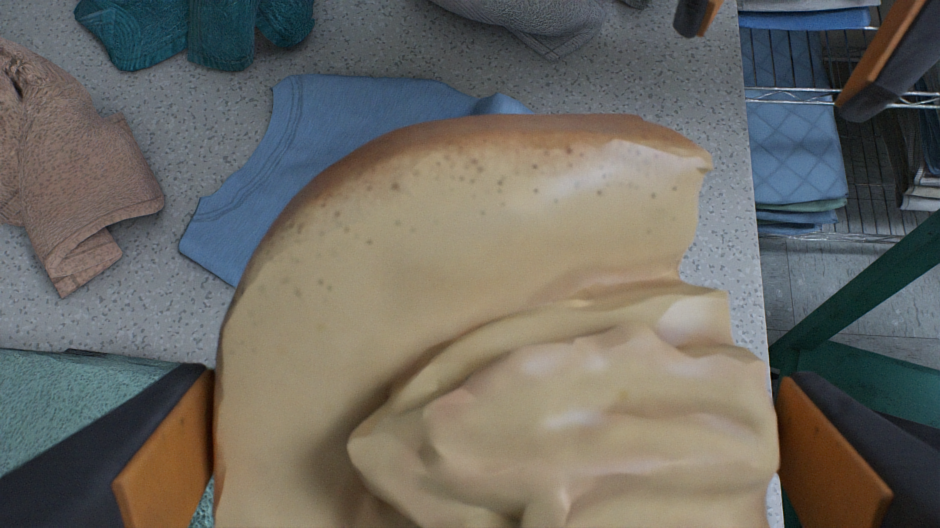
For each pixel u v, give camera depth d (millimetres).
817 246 1421
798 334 1097
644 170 82
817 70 1226
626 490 70
